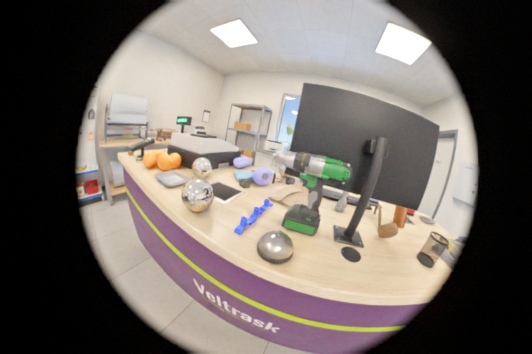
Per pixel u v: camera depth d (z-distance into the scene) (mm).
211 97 3070
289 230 373
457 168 883
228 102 3252
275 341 385
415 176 318
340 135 390
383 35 796
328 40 1315
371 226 451
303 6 811
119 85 981
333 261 268
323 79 2442
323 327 255
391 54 1020
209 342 342
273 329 344
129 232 843
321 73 2353
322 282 208
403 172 334
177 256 445
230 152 882
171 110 2160
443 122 1187
